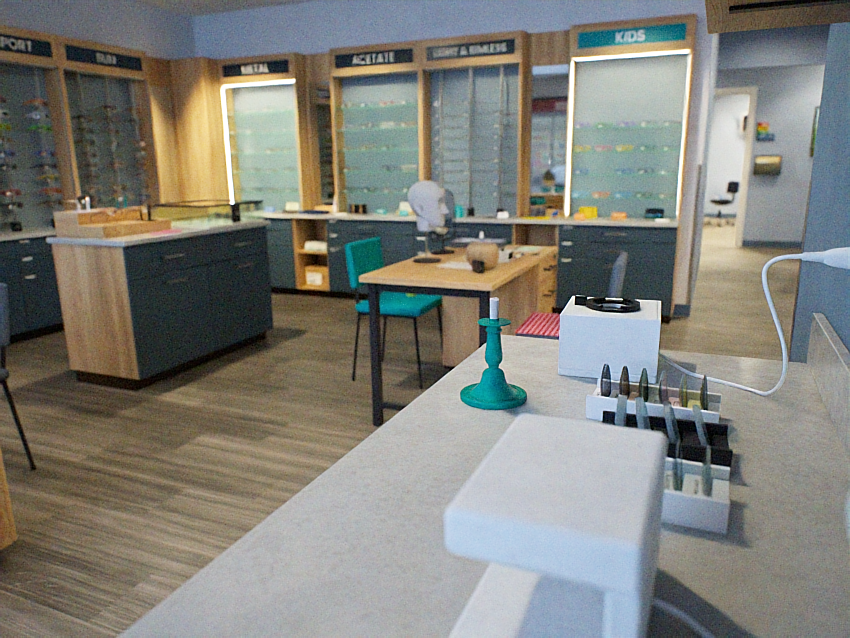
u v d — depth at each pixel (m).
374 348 3.129
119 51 5.657
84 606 1.945
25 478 2.753
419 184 3.308
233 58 6.332
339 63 5.896
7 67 4.964
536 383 1.056
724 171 13.823
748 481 0.726
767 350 4.400
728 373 1.090
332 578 0.568
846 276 0.965
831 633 0.494
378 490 0.720
